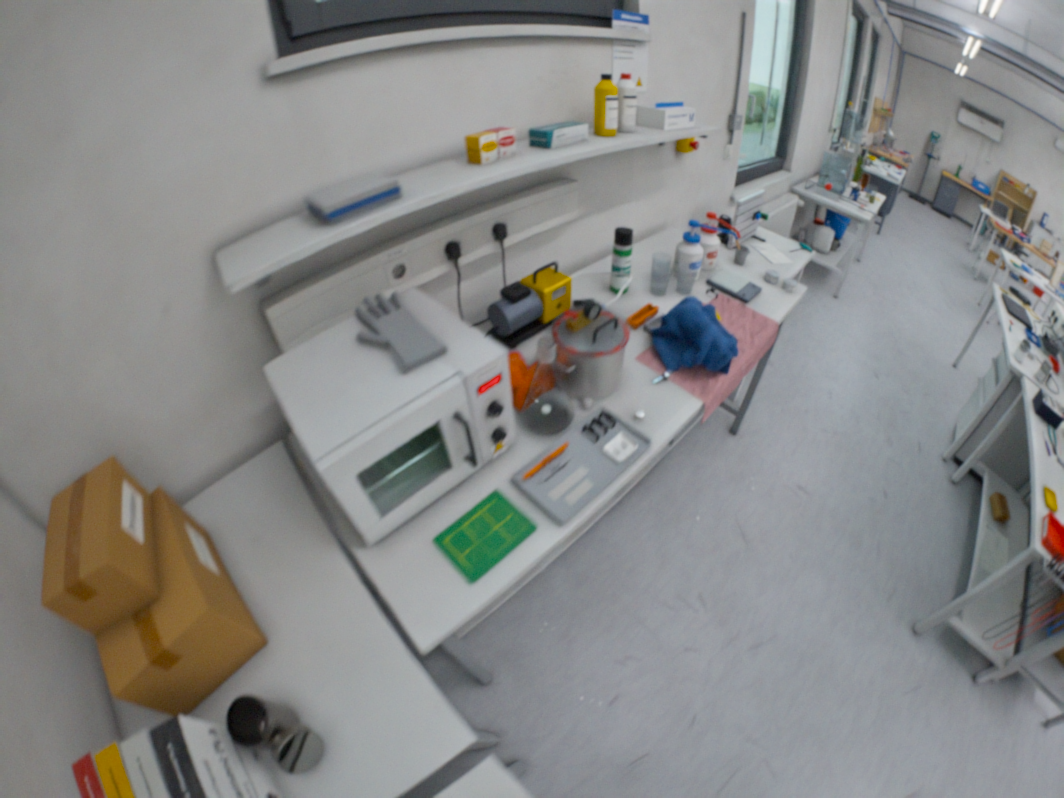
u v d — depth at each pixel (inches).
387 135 33.22
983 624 38.24
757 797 37.50
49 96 11.69
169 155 21.49
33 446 21.45
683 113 47.97
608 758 45.13
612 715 49.42
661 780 41.98
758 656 52.35
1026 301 89.51
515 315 46.05
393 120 32.69
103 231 20.42
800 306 114.82
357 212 28.69
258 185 28.06
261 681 24.23
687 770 42.41
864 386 89.73
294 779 19.40
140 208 21.91
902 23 151.81
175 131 20.80
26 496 21.77
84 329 22.39
